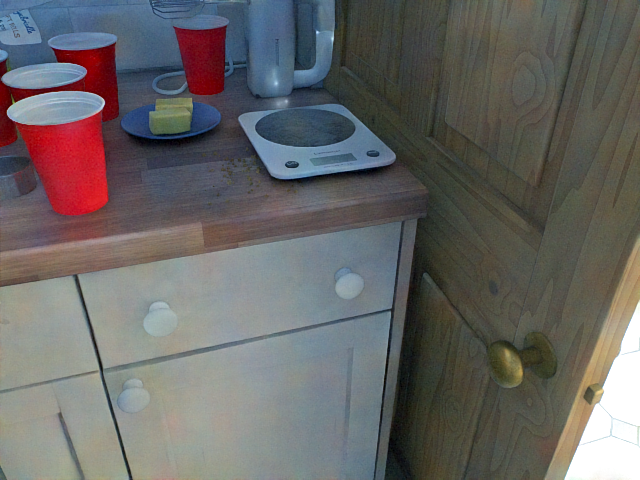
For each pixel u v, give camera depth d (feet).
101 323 2.192
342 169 2.305
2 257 1.858
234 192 2.235
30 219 2.039
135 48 3.460
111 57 2.701
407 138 2.822
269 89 3.127
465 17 2.204
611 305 1.695
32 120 2.022
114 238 1.954
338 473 3.272
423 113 2.623
